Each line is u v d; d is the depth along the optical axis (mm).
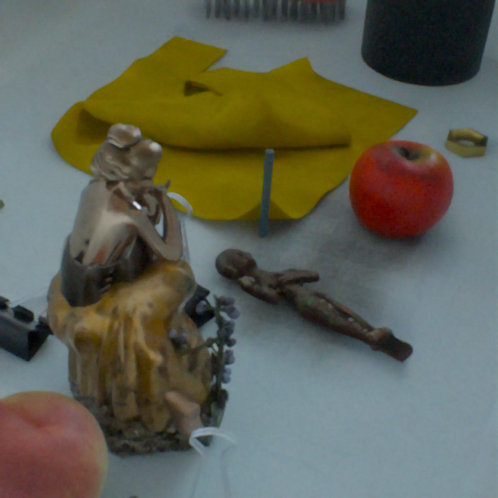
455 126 887
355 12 1064
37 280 691
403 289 704
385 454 583
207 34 1004
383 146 724
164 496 552
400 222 719
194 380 563
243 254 691
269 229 751
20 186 777
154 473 564
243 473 567
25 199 764
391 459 580
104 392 567
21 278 691
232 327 548
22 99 881
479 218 777
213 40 994
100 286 549
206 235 741
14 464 475
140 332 545
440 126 885
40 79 911
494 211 785
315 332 664
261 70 950
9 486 473
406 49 925
